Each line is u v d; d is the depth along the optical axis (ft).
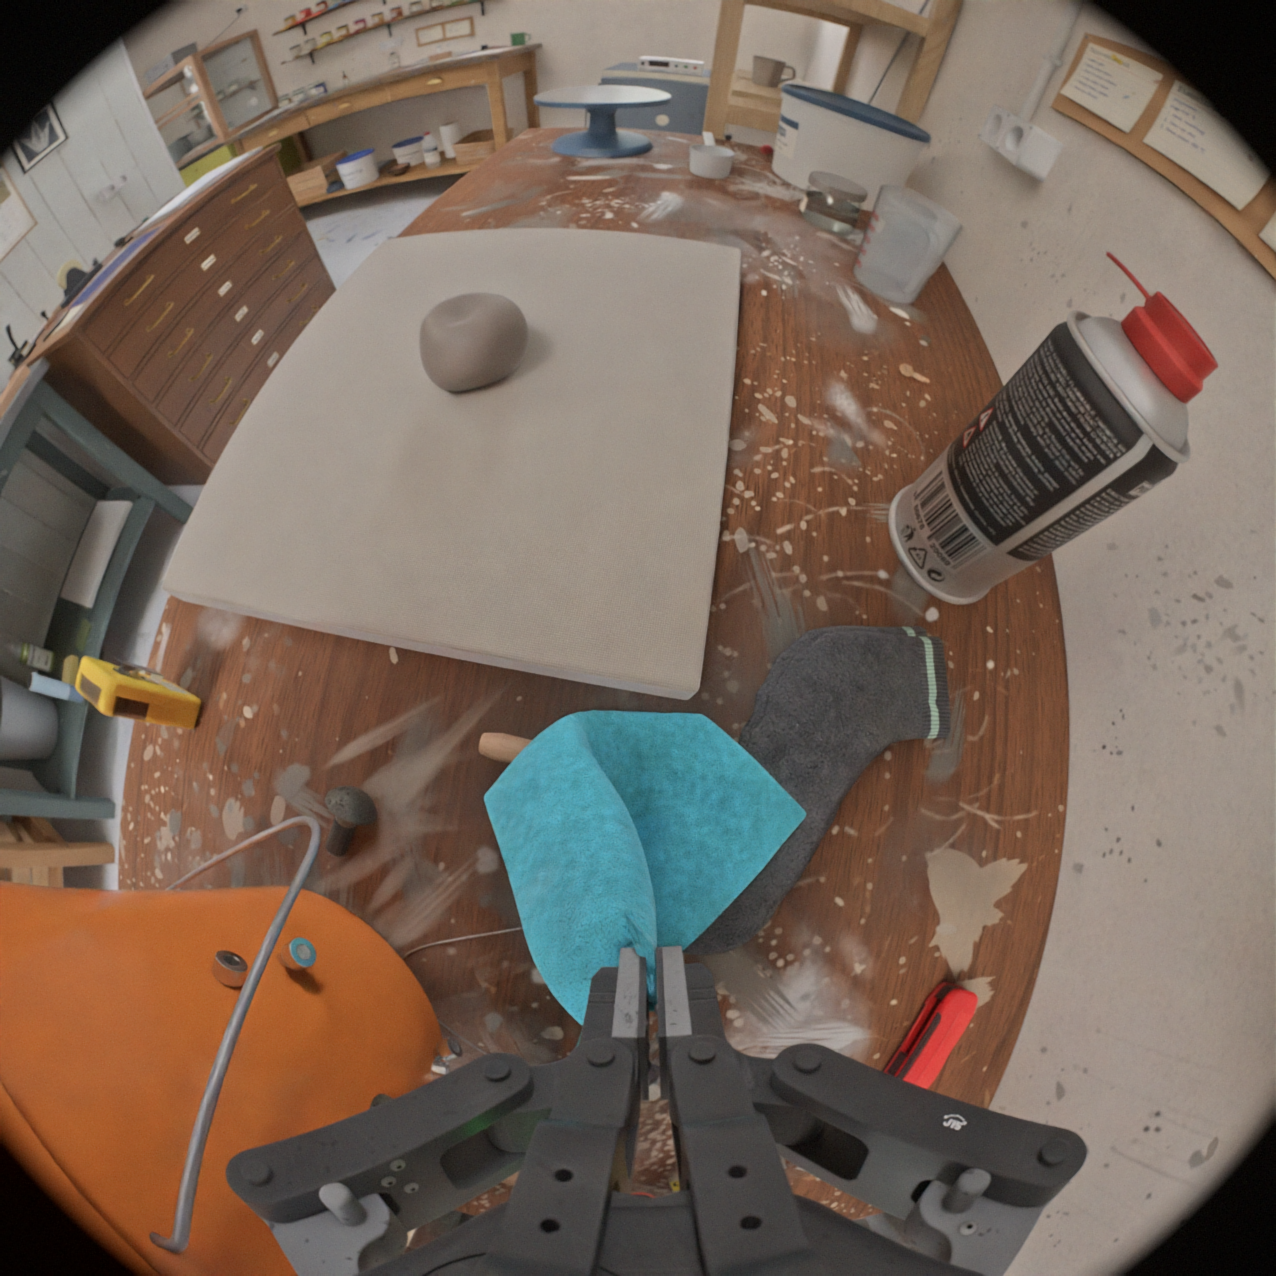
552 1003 0.717
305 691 0.850
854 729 0.820
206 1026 0.240
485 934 0.745
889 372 1.150
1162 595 0.628
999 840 0.811
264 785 0.793
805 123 1.186
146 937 0.277
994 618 0.948
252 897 0.560
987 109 0.704
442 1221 0.529
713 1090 0.181
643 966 0.320
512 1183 0.540
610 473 0.886
